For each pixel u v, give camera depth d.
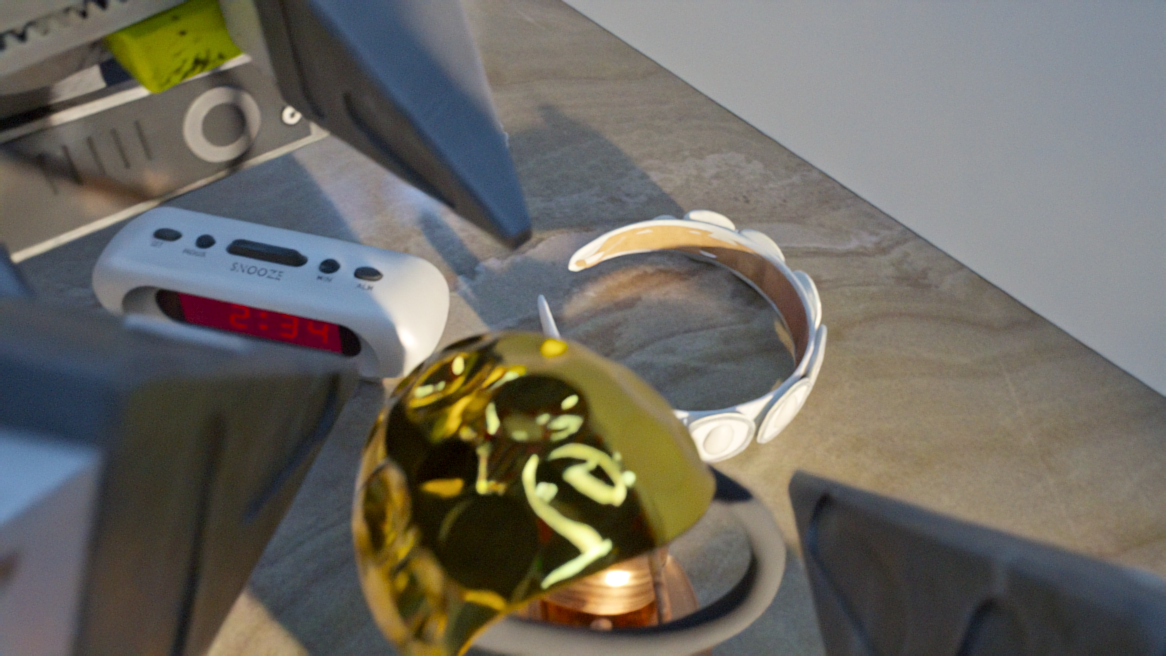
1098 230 0.446
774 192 0.552
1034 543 0.072
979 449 0.417
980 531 0.069
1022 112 0.453
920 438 0.418
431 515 0.079
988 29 0.449
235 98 0.192
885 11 0.491
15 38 0.125
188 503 0.055
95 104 0.172
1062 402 0.444
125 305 0.388
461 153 0.111
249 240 0.385
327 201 0.501
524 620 0.110
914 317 0.480
